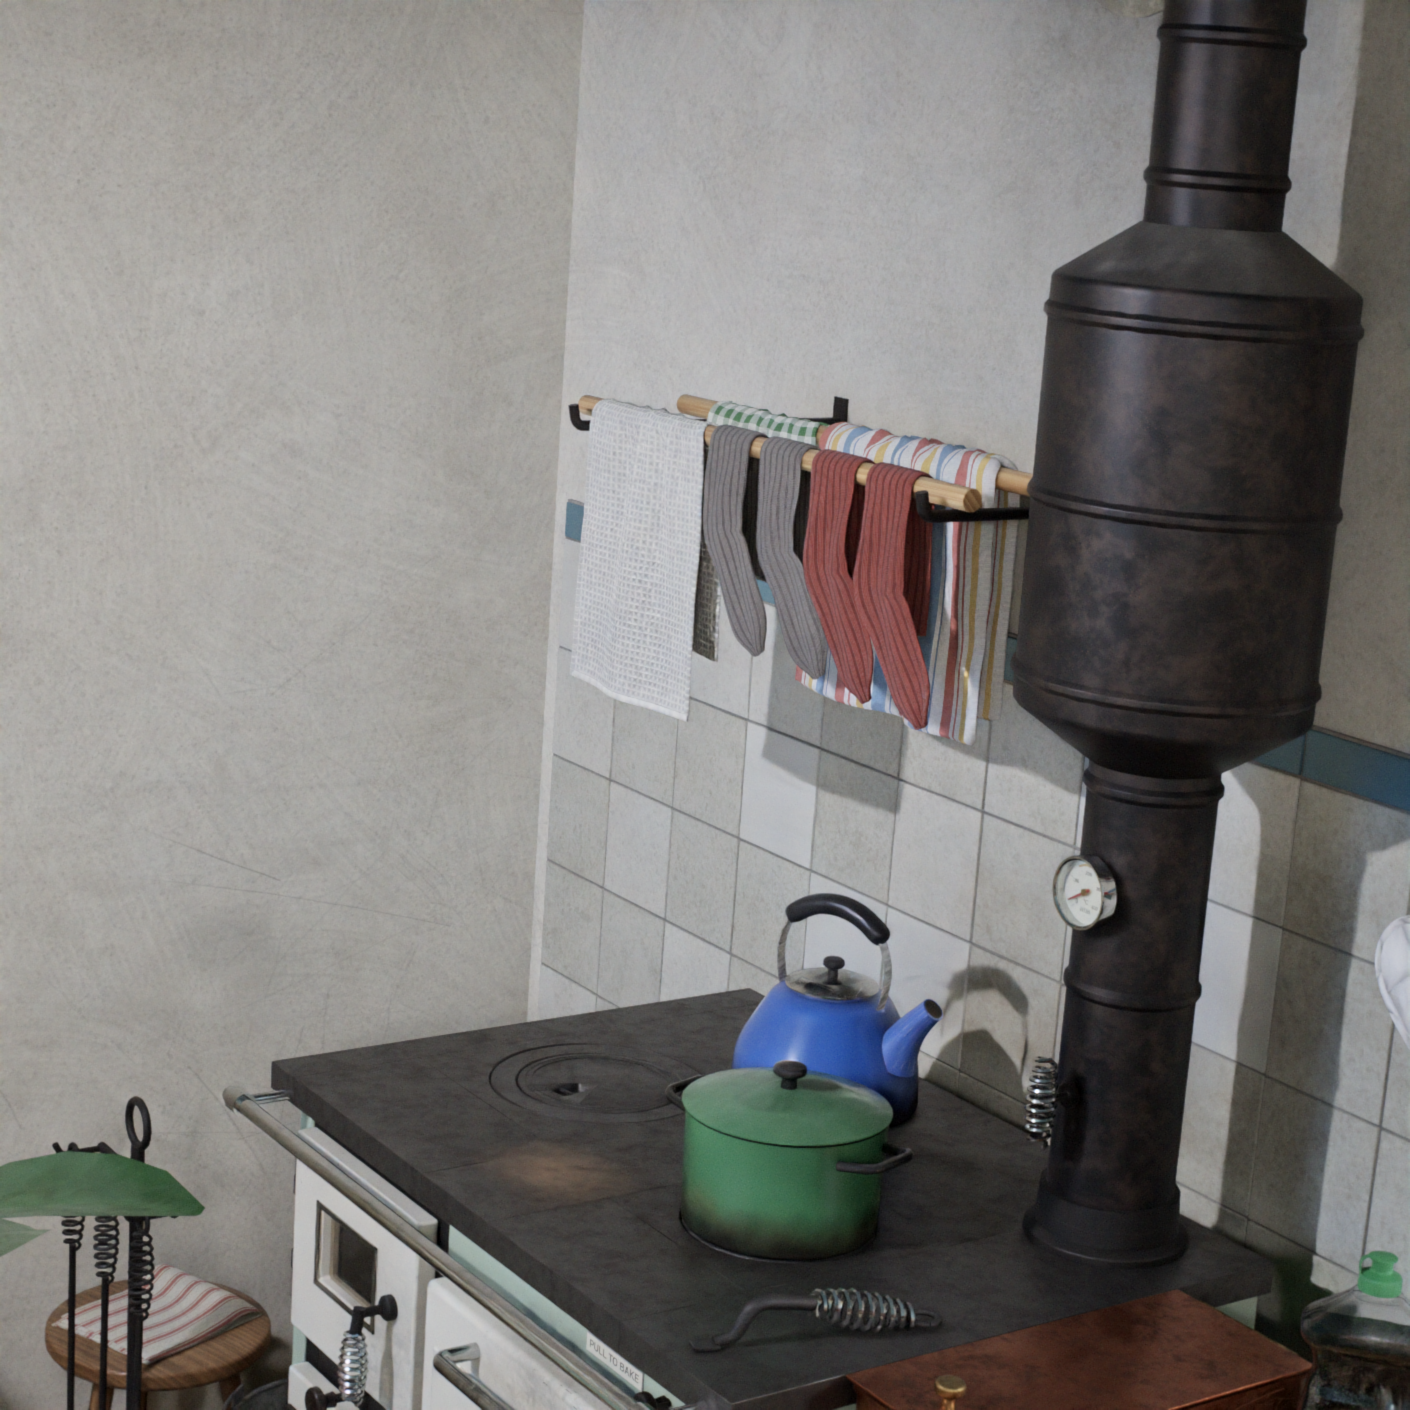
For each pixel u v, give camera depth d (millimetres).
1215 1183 2720
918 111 3006
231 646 3474
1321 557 2349
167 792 3468
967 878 3010
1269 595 2313
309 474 3482
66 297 3250
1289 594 2324
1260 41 2270
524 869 3801
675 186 3410
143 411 3337
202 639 3449
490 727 3719
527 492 3670
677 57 3387
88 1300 3453
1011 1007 2964
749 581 2725
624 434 2915
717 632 2843
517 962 3829
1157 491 2288
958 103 2949
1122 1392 2248
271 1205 3689
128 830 3449
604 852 3639
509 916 3805
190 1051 3568
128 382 3318
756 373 3293
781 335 3246
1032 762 2907
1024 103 2861
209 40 3280
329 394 3473
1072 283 2323
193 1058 3573
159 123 3267
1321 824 2569
